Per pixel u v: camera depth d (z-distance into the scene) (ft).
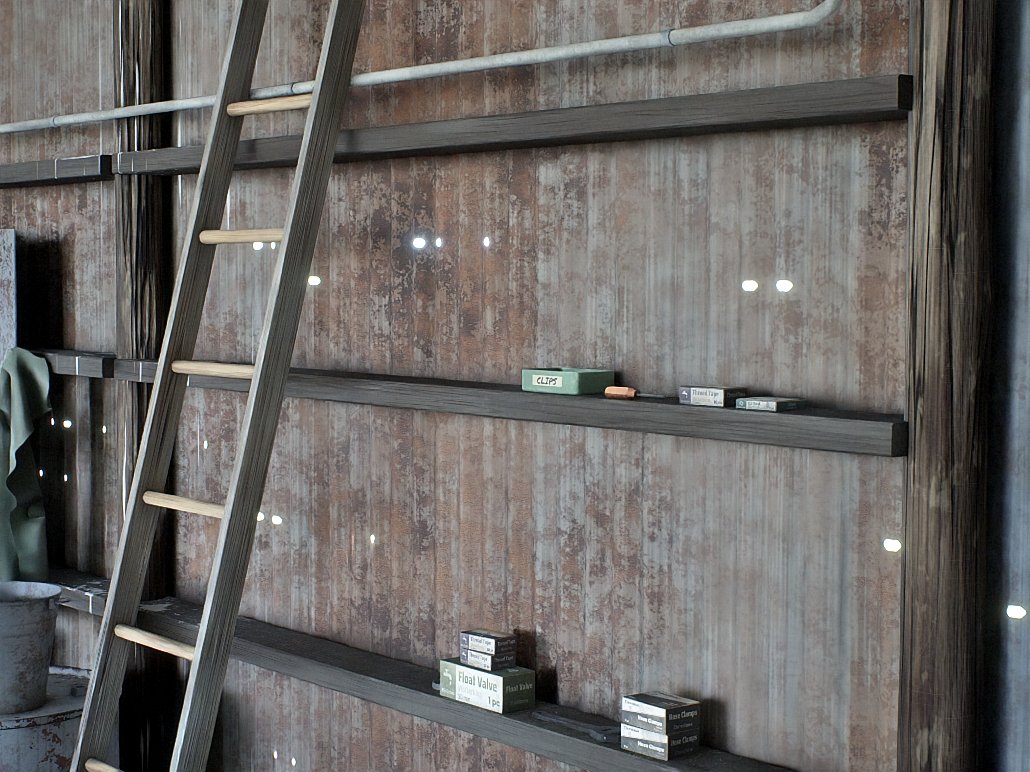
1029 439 8.507
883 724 9.219
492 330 11.546
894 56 9.013
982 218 8.388
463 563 11.842
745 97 9.129
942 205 8.345
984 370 8.456
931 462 8.440
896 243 9.045
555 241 11.091
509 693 10.909
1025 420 8.508
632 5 10.462
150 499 12.183
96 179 15.171
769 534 9.809
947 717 8.499
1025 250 8.464
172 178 14.539
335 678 12.154
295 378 12.390
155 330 14.441
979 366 8.428
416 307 12.126
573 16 10.846
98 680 12.111
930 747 8.517
